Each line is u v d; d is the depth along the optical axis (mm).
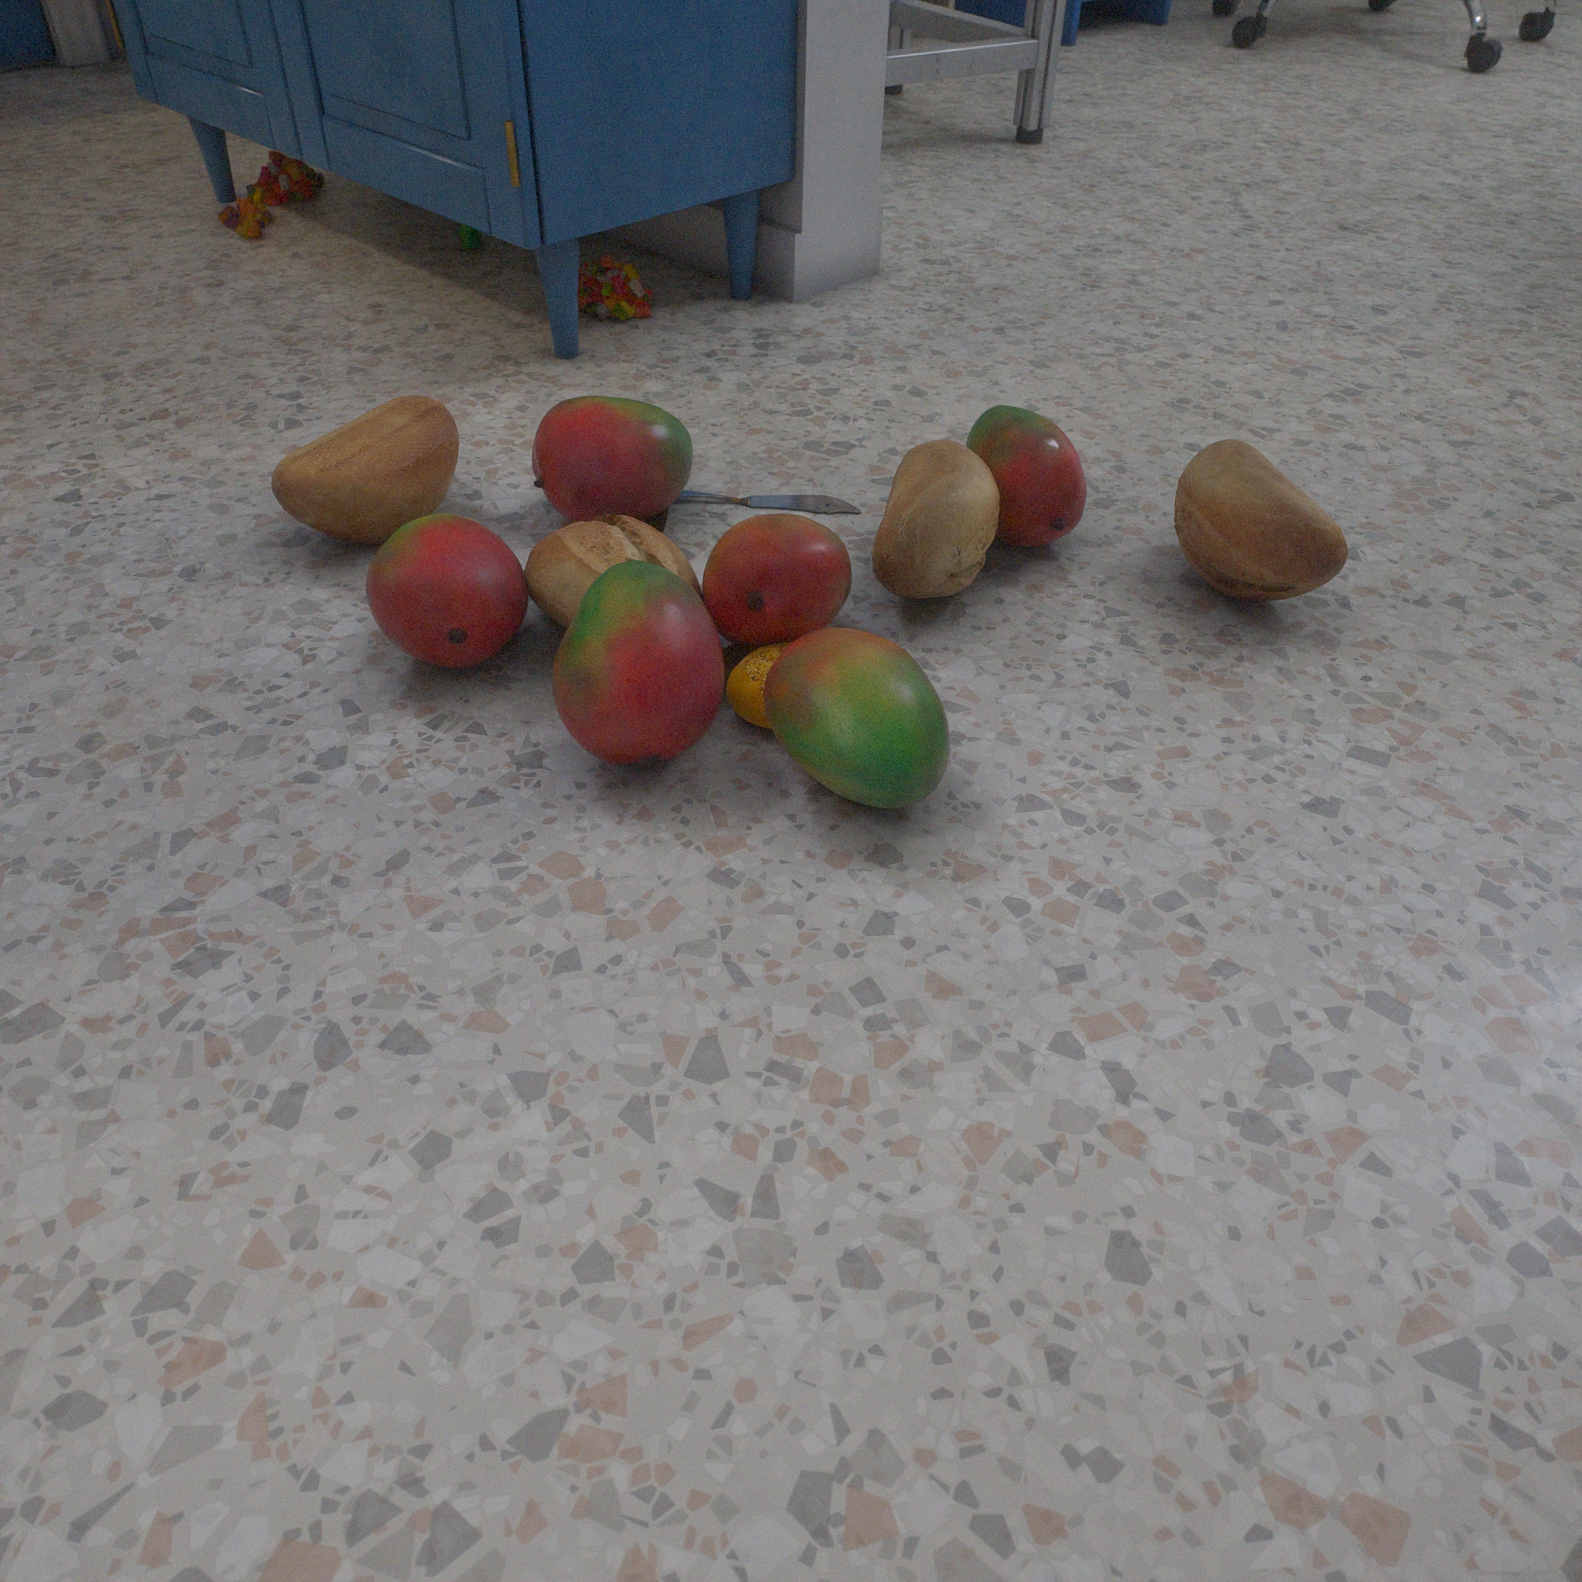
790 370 1231
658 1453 462
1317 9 2859
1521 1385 486
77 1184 542
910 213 1628
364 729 787
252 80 1334
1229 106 2116
